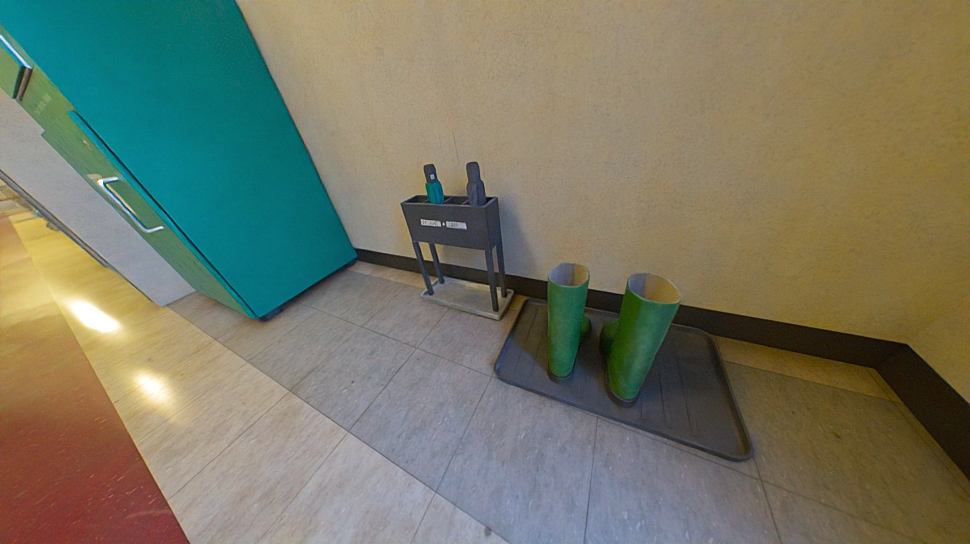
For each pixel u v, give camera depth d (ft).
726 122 1.737
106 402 2.910
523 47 2.015
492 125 2.457
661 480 1.713
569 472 1.815
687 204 2.095
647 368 1.820
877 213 1.654
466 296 3.606
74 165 3.338
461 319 3.287
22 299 5.721
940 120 1.371
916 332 1.888
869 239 1.735
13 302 5.646
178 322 4.101
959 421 1.605
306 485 1.961
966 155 1.393
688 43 1.621
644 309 1.510
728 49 1.562
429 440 2.116
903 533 1.397
